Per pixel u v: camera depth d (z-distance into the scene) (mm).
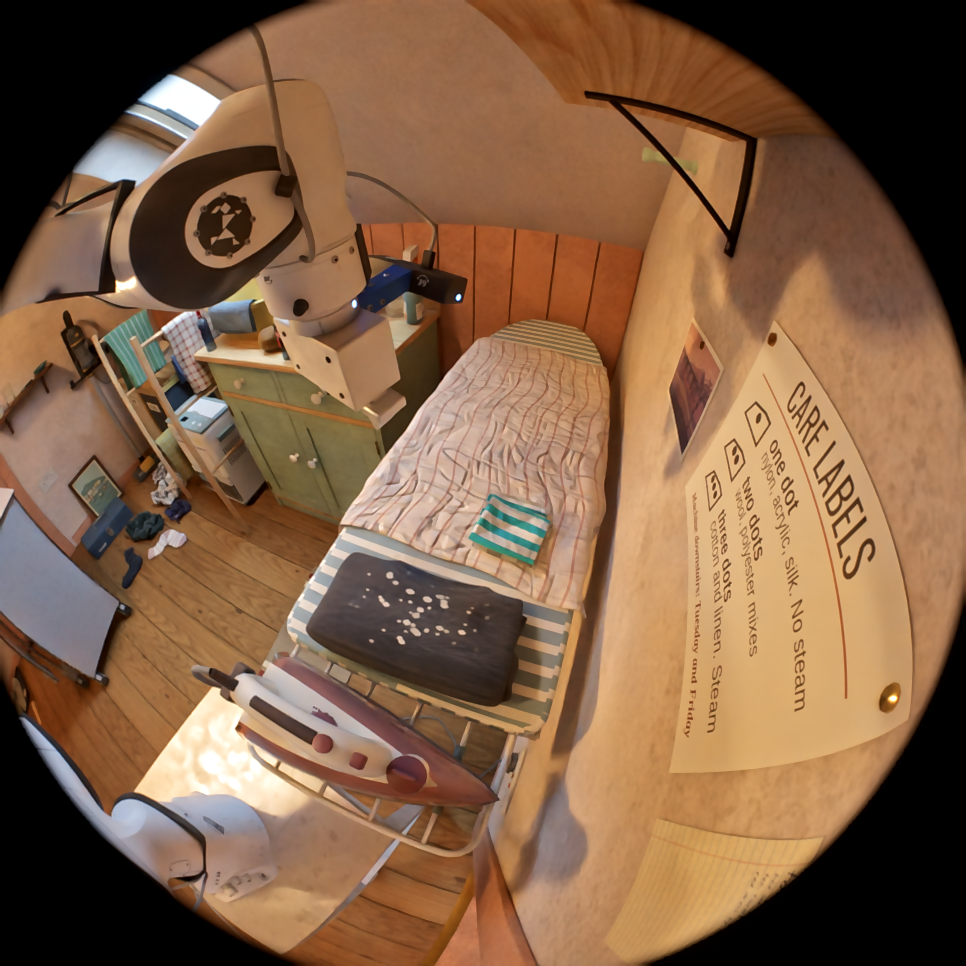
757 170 156
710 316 279
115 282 122
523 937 149
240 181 119
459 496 561
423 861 758
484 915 250
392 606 403
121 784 681
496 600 419
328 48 276
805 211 108
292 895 254
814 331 119
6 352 660
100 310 1260
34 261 71
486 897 294
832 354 105
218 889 200
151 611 1254
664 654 224
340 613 382
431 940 533
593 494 557
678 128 361
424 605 411
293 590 1396
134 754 806
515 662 374
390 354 305
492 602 415
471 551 495
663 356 456
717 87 79
